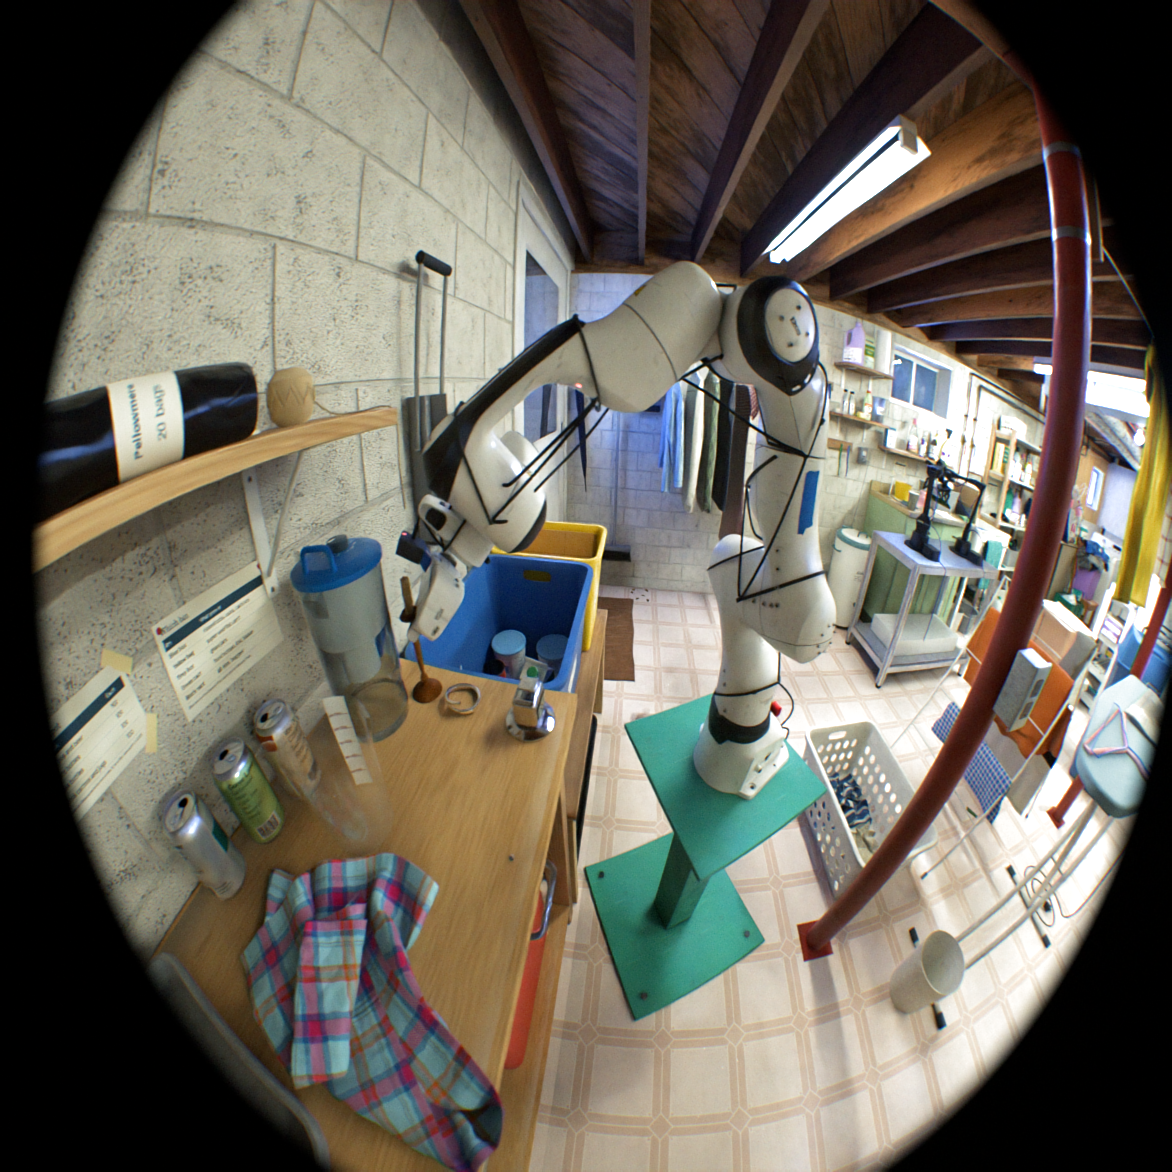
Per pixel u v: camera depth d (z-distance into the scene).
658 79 0.800
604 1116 0.382
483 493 0.395
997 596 2.171
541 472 1.917
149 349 0.136
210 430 0.160
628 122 1.061
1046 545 0.267
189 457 0.152
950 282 1.174
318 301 0.388
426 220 0.620
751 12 0.446
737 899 0.899
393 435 0.655
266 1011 0.098
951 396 1.983
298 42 0.150
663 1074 0.475
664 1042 0.551
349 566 0.375
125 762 0.105
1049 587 1.869
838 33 0.397
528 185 1.190
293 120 0.216
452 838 0.349
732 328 0.356
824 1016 0.513
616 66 0.753
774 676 0.527
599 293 2.186
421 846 0.330
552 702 0.572
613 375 0.369
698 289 0.344
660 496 2.588
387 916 0.228
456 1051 0.148
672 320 0.349
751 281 2.209
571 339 0.355
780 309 0.299
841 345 2.067
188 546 0.224
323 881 0.237
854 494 2.392
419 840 0.336
